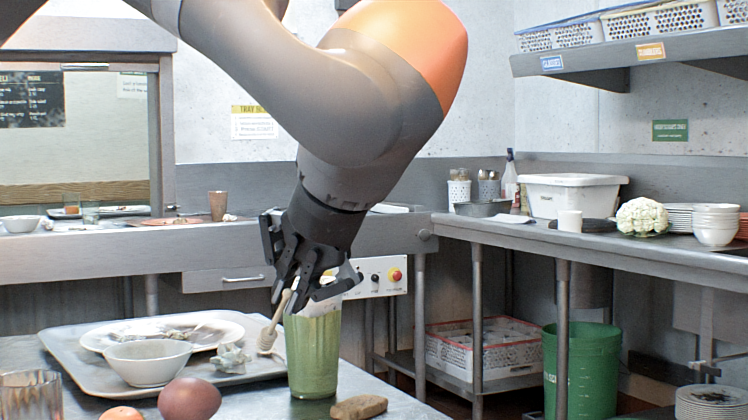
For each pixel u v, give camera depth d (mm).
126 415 953
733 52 2460
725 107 3170
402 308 4166
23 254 2881
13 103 5055
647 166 3519
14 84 5049
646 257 2450
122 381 1204
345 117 724
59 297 3485
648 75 3519
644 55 2775
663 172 3440
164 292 3671
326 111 727
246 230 3215
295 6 3834
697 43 2568
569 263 2897
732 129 3146
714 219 2699
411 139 765
